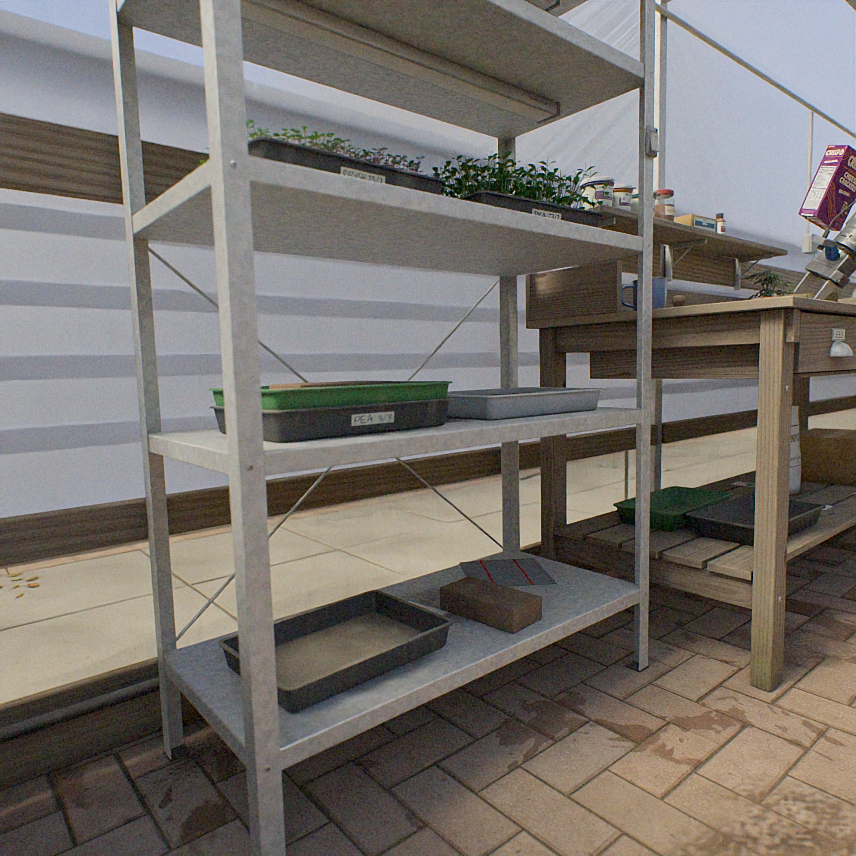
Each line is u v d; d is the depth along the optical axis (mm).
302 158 906
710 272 2536
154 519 1160
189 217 968
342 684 1013
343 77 1290
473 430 1073
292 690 939
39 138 1043
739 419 2791
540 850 939
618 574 2147
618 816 1004
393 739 1233
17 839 988
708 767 1120
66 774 1146
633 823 988
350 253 1304
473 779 1104
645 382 1404
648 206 1366
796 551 1535
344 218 1000
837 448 2275
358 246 1232
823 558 2266
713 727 1240
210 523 1272
